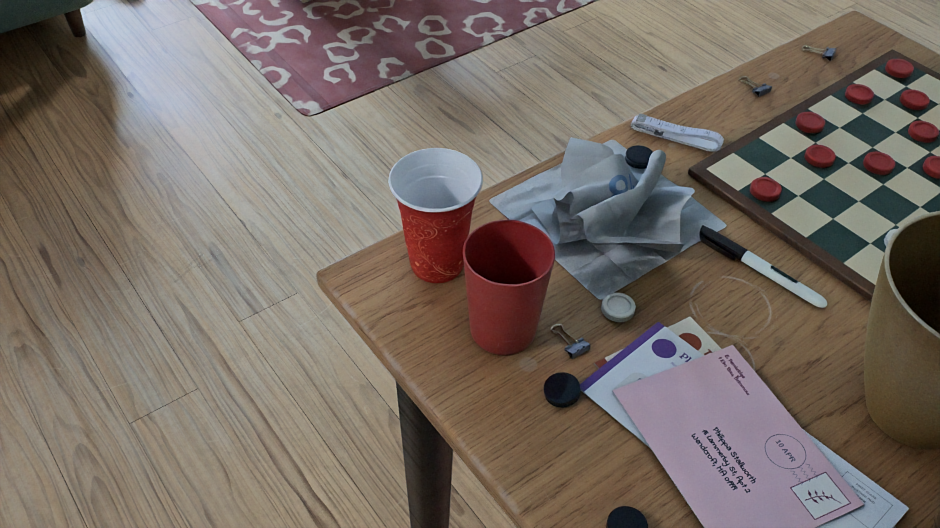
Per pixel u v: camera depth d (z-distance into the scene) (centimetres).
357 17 246.5
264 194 198.1
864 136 96.7
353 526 144.7
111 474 150.7
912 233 67.2
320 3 251.3
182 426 157.2
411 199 81.1
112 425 157.3
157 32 241.4
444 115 217.9
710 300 81.8
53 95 222.0
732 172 92.5
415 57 233.8
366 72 229.0
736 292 82.5
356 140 211.1
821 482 68.5
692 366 75.9
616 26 245.4
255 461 152.6
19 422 157.5
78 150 207.8
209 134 212.2
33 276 181.0
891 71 104.1
